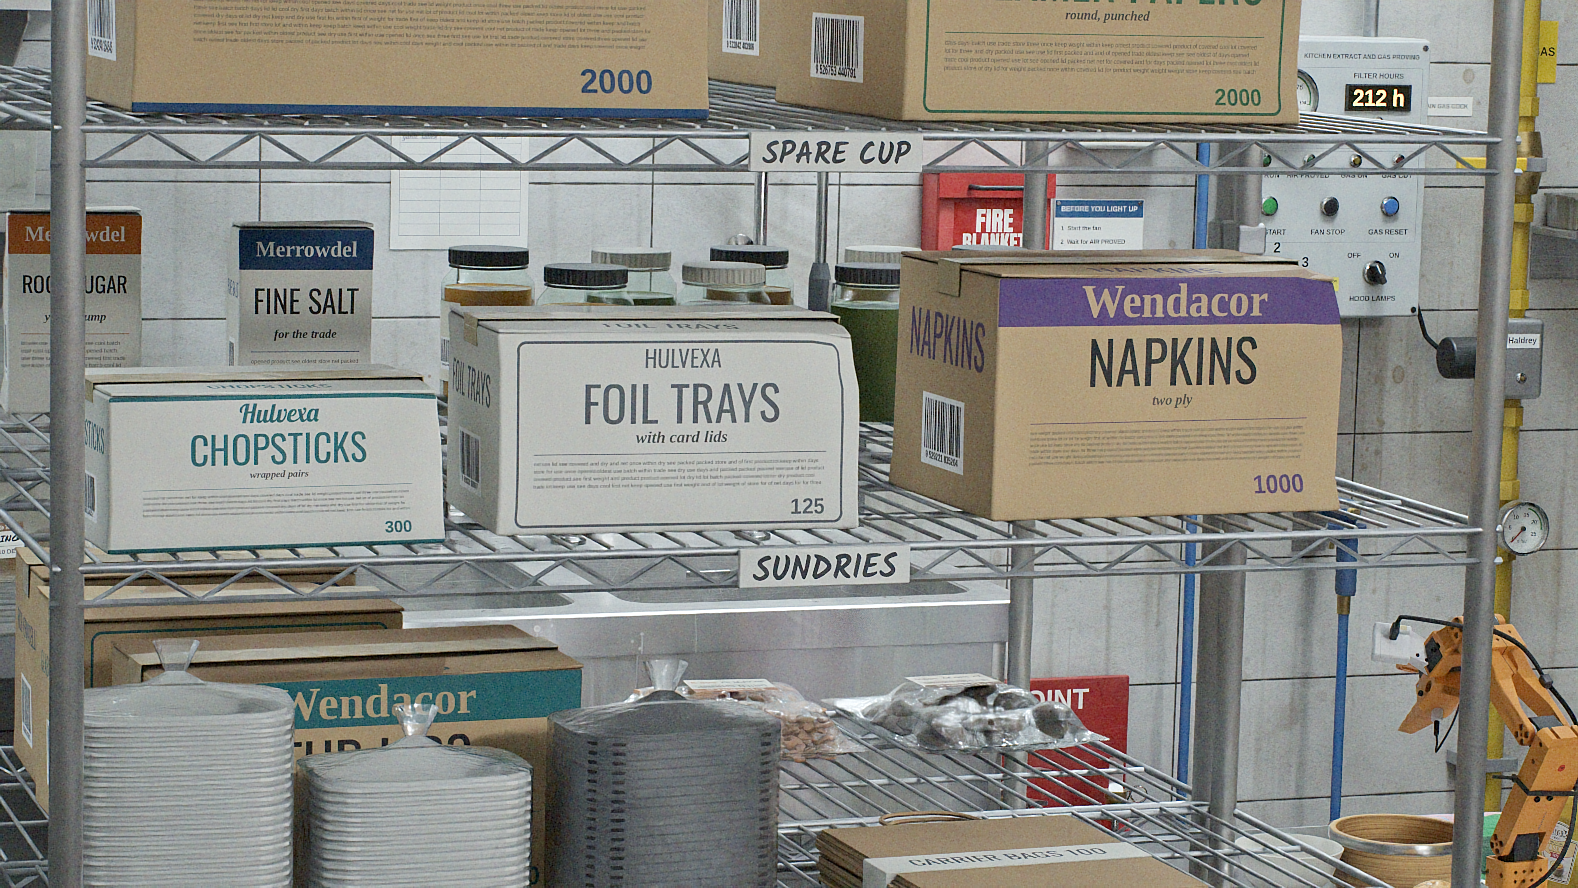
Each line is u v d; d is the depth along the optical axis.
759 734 3.152
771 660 5.485
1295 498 3.326
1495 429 3.282
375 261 5.926
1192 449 3.286
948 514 3.309
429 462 3.028
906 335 3.389
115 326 3.761
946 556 3.139
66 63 2.862
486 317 3.129
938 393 3.325
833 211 6.153
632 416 3.100
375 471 3.011
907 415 3.389
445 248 5.957
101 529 2.966
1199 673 3.799
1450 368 6.435
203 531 2.967
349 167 2.941
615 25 3.084
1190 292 3.267
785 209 6.127
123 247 3.755
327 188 5.888
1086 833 3.454
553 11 3.067
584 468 3.095
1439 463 6.558
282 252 3.635
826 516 3.159
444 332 3.919
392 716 3.267
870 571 3.111
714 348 3.113
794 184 6.127
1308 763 6.550
